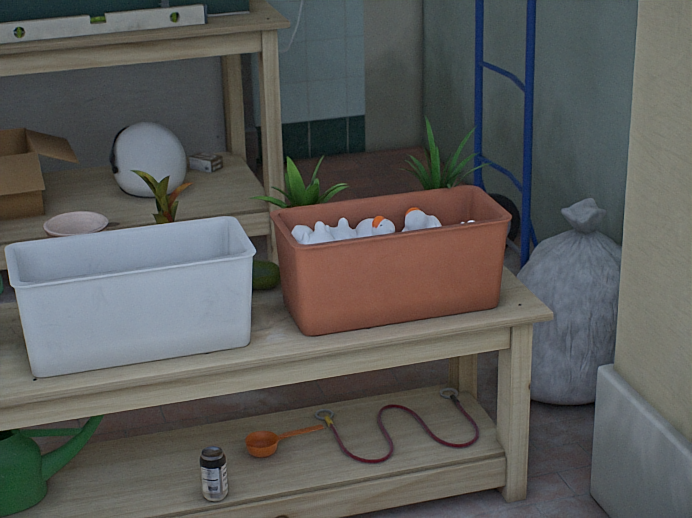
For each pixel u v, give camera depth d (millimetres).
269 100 3765
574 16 3695
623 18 3425
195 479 2752
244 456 2831
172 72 4787
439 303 2641
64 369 2459
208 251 2643
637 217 2547
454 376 3082
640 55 2450
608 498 2785
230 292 2491
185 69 4796
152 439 2903
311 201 2782
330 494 2727
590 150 3712
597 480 2826
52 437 3153
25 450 2637
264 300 2750
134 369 2482
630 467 2665
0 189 3724
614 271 3153
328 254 2517
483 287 2655
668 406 2529
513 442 2801
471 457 2809
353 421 2956
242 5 3761
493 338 2698
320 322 2578
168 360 2512
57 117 4726
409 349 2649
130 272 2405
